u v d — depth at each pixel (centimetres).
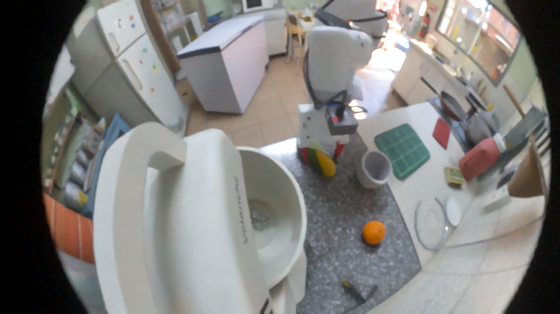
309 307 25.0
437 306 10.5
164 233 7.3
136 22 46.2
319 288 27.4
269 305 9.2
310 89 24.6
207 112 173.4
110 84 46.5
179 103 140.7
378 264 29.1
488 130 36.0
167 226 7.5
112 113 62.8
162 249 6.7
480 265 8.9
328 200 37.8
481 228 17.0
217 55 100.6
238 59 125.3
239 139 151.7
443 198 35.7
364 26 42.8
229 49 106.5
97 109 47.4
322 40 18.4
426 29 109.1
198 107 179.5
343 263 30.1
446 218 31.7
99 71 31.5
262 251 27.1
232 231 8.8
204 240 7.4
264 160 24.6
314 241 33.0
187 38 252.6
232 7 148.4
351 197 38.0
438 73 102.9
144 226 7.3
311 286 27.7
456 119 52.1
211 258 7.0
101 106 49.7
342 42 18.1
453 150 45.1
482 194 28.7
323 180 40.4
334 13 24.8
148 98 83.0
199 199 8.6
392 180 39.9
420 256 28.2
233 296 6.1
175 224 7.7
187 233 7.5
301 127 29.9
